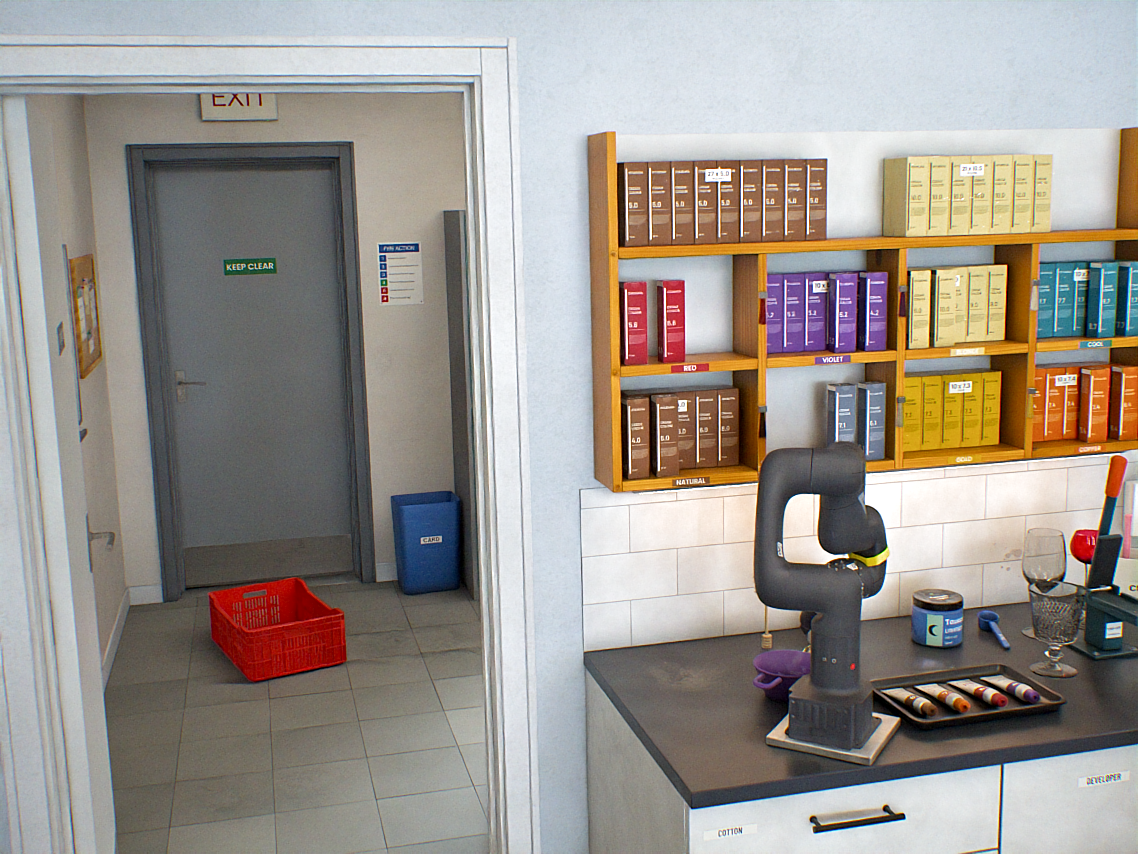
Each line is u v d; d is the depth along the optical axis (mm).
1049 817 2084
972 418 2547
